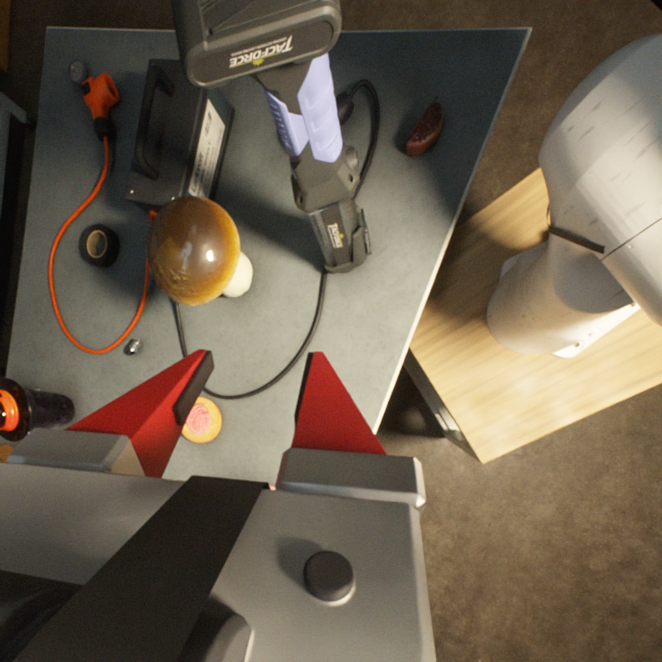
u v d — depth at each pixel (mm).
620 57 274
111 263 663
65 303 716
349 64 494
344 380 541
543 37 1008
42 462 78
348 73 495
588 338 579
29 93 1647
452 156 463
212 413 608
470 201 1101
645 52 265
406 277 496
